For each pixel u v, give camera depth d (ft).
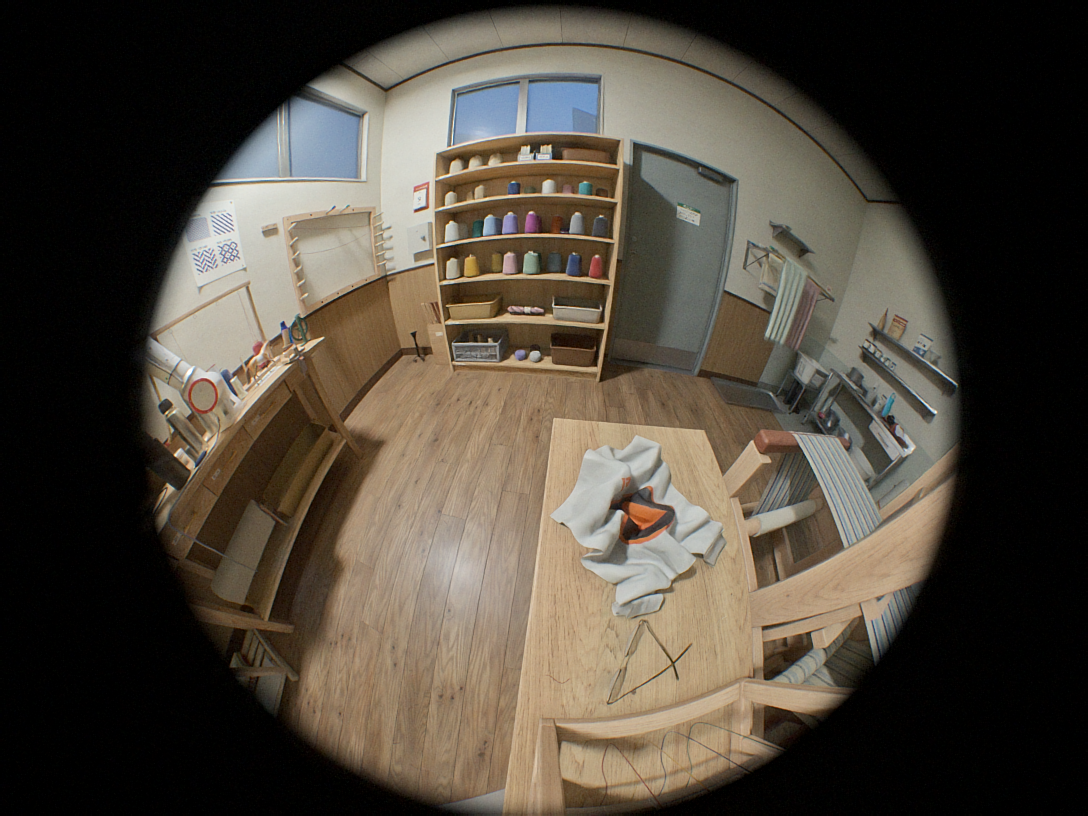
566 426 1.546
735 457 4.072
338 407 4.200
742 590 0.639
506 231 3.633
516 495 3.529
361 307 4.386
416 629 1.679
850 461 0.863
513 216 3.435
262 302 1.279
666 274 4.840
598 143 2.127
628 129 1.944
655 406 5.277
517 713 0.304
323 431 3.027
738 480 1.472
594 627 0.656
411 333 5.968
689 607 0.659
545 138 2.067
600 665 0.504
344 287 3.406
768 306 4.312
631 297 5.475
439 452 4.056
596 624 0.667
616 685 0.411
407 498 3.260
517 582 2.492
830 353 3.926
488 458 4.038
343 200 1.987
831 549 0.890
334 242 2.496
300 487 2.089
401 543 2.649
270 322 1.628
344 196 1.933
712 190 2.706
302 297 2.169
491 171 2.710
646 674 0.431
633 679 0.423
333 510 2.700
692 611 0.639
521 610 2.183
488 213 3.934
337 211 1.987
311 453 2.457
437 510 3.190
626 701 0.333
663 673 0.416
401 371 6.181
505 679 1.345
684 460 1.341
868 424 2.099
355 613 1.502
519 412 4.957
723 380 6.327
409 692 0.835
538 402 5.219
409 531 2.831
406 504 3.174
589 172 2.831
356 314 4.272
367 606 1.680
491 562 2.681
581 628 0.656
